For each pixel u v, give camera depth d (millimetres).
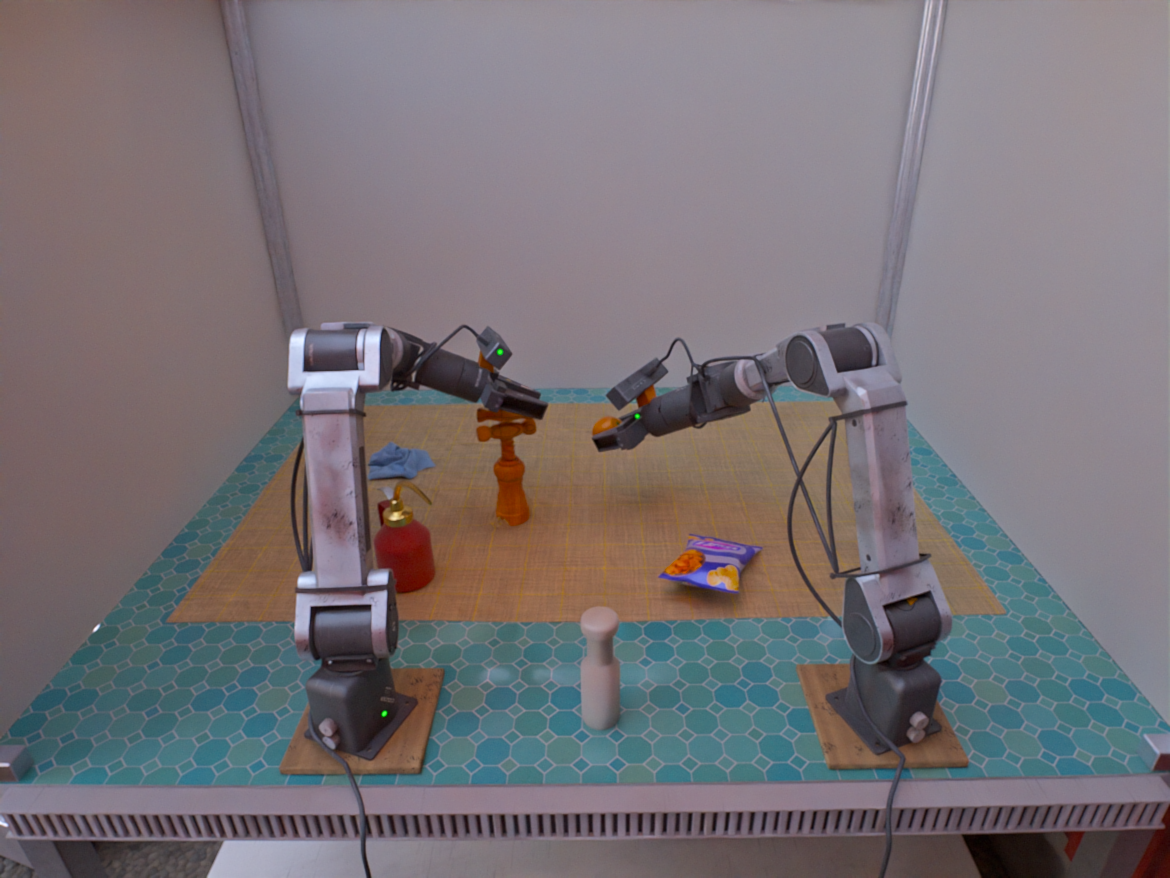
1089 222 956
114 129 1036
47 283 908
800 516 1218
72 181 952
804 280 1594
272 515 1236
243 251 1420
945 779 774
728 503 1256
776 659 930
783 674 907
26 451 872
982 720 839
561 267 1580
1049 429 1050
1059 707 854
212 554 1141
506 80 1416
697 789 768
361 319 1630
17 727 841
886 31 1380
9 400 847
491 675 911
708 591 1049
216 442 1314
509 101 1433
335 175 1493
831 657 932
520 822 755
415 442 1469
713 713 854
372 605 764
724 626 986
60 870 856
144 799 761
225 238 1351
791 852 1271
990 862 1494
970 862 1249
